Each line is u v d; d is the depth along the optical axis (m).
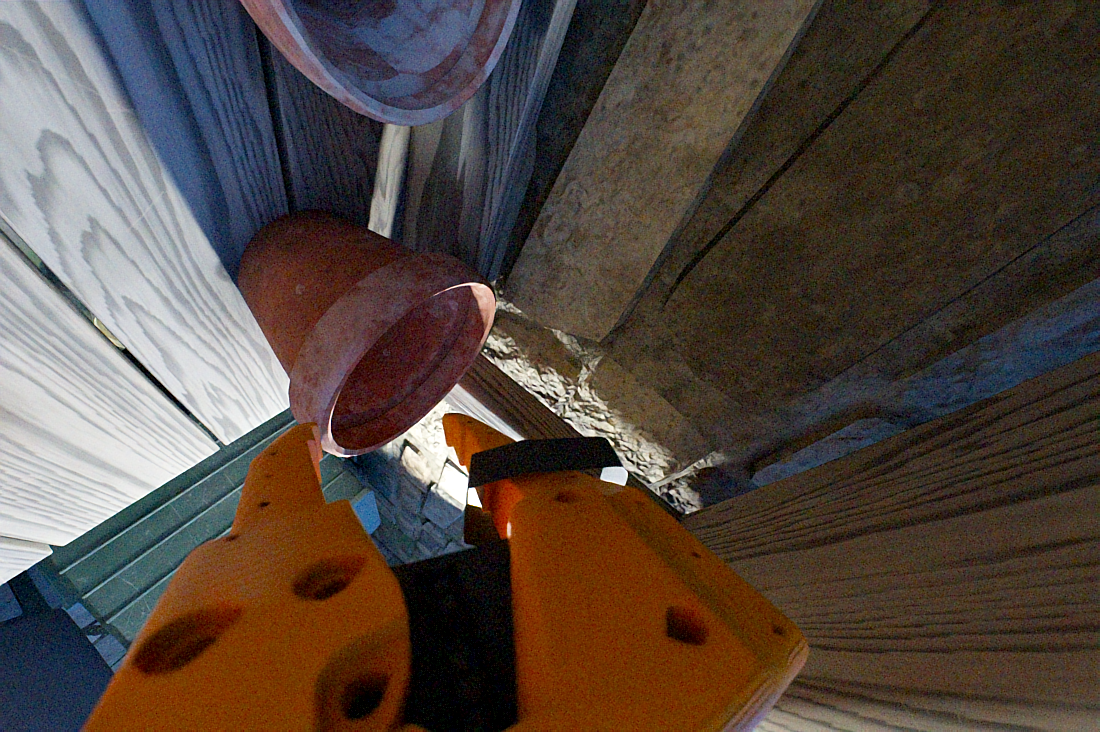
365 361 0.245
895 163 0.124
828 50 0.120
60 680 0.585
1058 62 0.085
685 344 0.235
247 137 0.133
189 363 0.177
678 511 0.308
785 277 0.173
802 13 0.111
